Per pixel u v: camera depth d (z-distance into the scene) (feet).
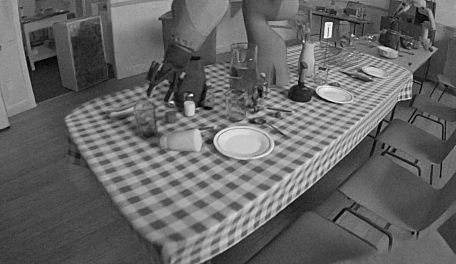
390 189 3.433
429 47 7.697
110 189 2.028
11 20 7.223
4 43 7.345
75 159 3.032
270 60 3.882
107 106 3.407
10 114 8.348
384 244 4.206
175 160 2.474
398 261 0.621
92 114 3.215
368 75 4.739
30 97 8.764
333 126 2.973
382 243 4.232
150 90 2.582
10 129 7.537
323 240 2.772
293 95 3.582
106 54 12.302
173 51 2.541
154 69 2.490
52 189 5.318
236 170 2.352
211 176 2.288
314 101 3.620
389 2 13.007
